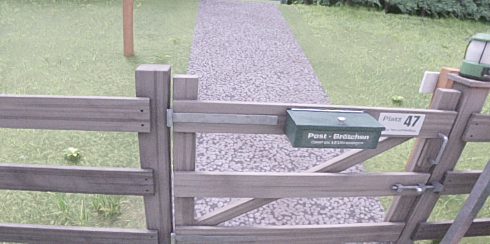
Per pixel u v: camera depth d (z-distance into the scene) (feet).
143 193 3.566
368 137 2.979
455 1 16.825
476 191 3.291
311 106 3.234
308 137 2.933
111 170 3.396
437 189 3.794
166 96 3.116
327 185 3.740
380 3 17.522
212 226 3.997
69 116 3.060
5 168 3.297
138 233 3.866
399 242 4.429
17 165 3.312
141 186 3.517
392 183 3.809
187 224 3.986
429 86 5.257
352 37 11.588
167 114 3.117
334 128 2.885
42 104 2.979
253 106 3.191
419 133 3.484
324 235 4.162
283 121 3.293
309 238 4.168
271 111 3.230
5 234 3.771
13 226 3.716
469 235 4.402
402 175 3.760
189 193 3.657
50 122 3.075
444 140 3.401
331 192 3.798
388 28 13.054
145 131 3.196
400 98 7.989
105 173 3.406
